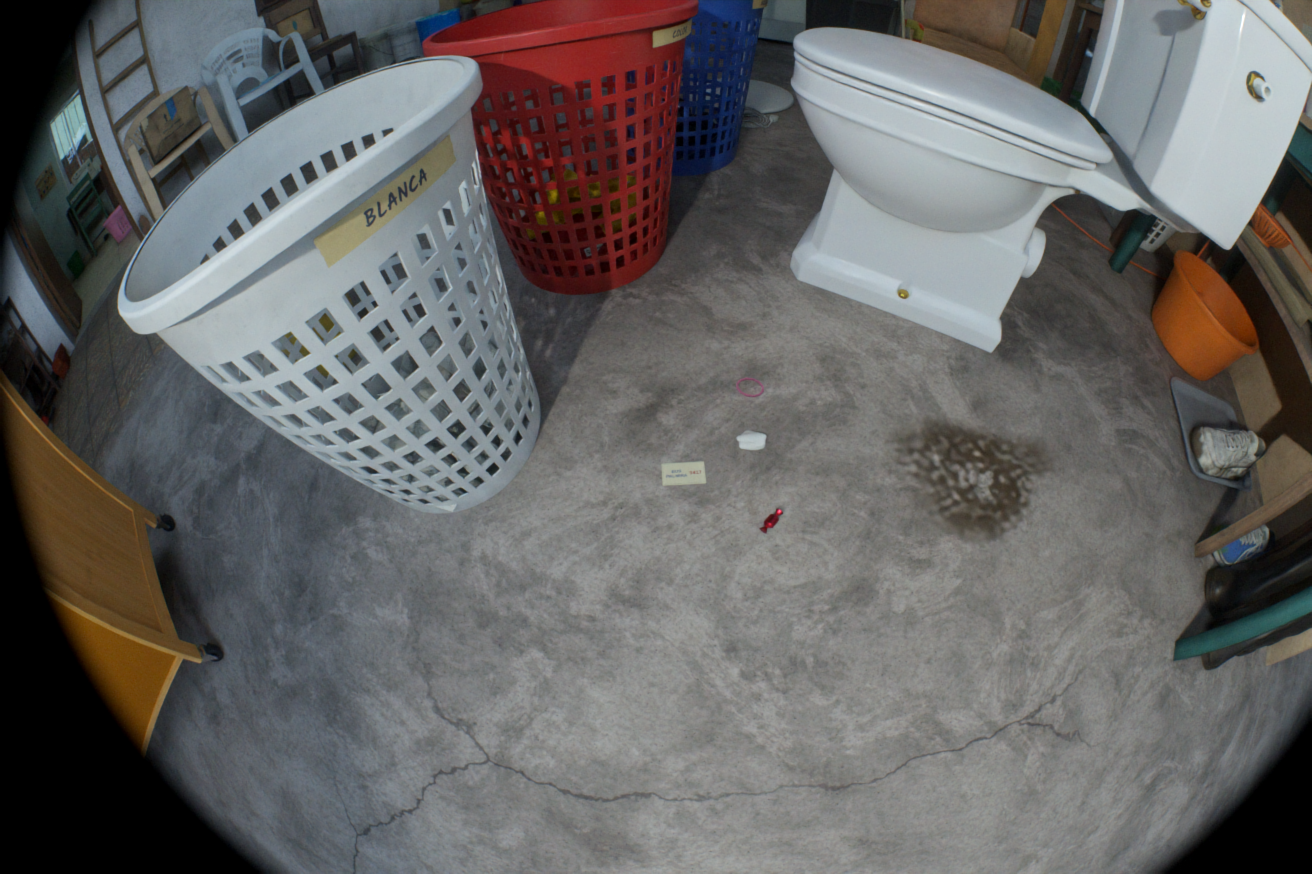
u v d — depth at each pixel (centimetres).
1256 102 15.9
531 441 60.7
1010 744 32.5
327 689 32.3
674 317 79.1
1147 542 49.3
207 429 54.5
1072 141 40.1
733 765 35.2
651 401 68.1
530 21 65.4
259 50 125.5
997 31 341.3
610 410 66.7
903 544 54.2
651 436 64.3
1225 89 18.4
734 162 115.9
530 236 81.2
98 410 44.9
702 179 109.3
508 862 20.9
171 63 75.2
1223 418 64.6
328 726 28.1
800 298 83.2
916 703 39.4
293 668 32.3
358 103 38.8
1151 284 97.5
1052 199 55.1
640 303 81.0
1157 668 33.1
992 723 35.5
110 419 45.5
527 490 57.6
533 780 31.3
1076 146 40.1
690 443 63.8
